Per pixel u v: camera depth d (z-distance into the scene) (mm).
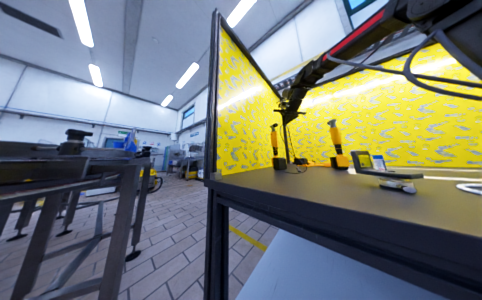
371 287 374
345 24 1573
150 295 495
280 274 421
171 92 4687
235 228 955
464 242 84
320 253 509
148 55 3003
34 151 276
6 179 271
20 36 2496
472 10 123
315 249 532
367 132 766
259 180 296
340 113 878
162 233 907
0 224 345
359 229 119
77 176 303
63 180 368
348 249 129
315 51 1805
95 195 1893
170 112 6060
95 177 473
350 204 140
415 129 641
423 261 98
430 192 179
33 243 472
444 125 585
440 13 143
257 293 363
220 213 300
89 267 629
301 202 159
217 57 439
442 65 616
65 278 395
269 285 385
